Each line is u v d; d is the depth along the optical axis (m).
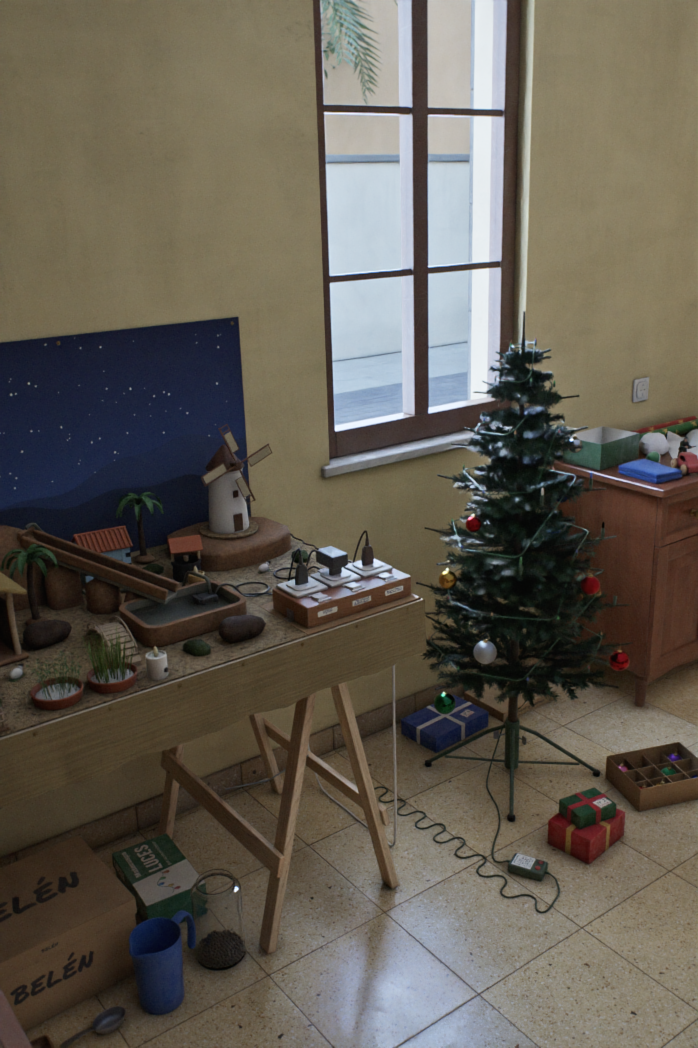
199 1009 2.156
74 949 2.139
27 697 1.836
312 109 2.550
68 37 2.155
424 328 3.013
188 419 2.552
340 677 2.132
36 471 2.346
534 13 2.904
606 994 2.166
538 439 2.584
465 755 3.087
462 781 2.953
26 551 2.209
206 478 2.380
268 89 2.463
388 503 3.033
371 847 2.670
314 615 2.088
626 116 3.236
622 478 3.151
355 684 3.137
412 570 3.163
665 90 3.316
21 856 2.564
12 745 1.717
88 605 2.204
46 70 2.145
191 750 2.819
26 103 2.137
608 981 2.201
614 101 3.187
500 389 2.570
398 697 3.267
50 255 2.246
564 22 2.981
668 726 3.219
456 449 3.148
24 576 2.208
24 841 2.572
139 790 2.747
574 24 3.007
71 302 2.301
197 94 2.358
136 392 2.448
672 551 3.155
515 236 3.146
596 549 3.315
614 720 3.263
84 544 2.308
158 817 2.793
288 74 2.486
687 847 2.635
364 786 2.357
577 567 2.632
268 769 2.887
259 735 2.818
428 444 3.057
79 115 2.209
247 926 2.396
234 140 2.443
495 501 2.674
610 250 3.347
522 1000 2.157
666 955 2.270
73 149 2.219
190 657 1.976
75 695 1.796
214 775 2.876
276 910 2.281
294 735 2.219
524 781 2.945
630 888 2.488
